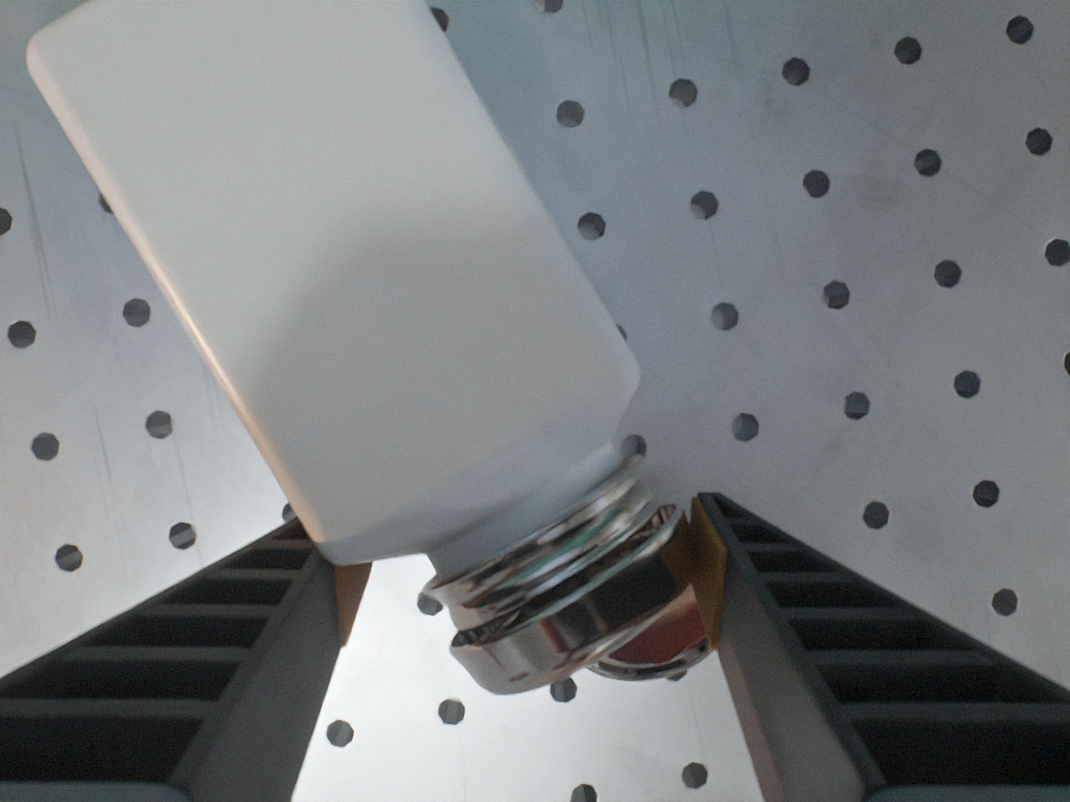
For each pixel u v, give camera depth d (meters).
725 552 0.116
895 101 0.171
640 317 0.171
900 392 0.173
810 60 0.171
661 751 0.174
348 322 0.109
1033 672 0.085
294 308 0.110
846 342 0.172
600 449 0.125
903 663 0.087
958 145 0.172
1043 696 0.083
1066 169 0.172
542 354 0.109
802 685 0.084
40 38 0.112
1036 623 0.175
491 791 0.174
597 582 0.111
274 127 0.111
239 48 0.111
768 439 0.173
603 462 0.124
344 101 0.111
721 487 0.173
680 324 0.172
